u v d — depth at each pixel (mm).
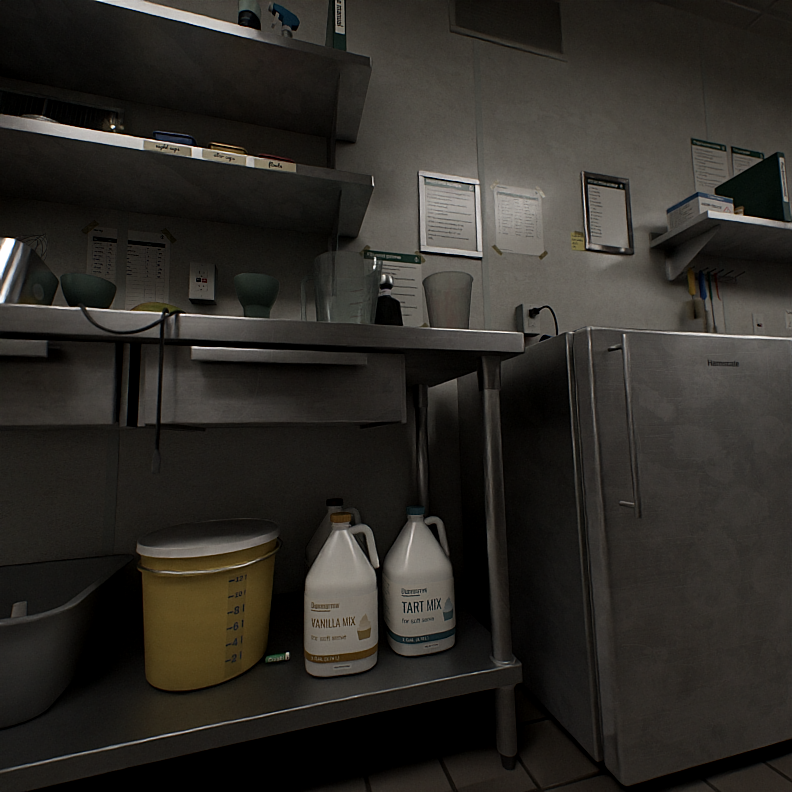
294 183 1091
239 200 1164
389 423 894
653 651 740
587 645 780
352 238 1393
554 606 873
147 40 1061
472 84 1589
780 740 796
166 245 1231
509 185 1589
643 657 733
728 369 860
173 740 632
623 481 761
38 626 669
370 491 1321
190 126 1286
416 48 1537
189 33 1044
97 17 1005
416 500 1359
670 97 1871
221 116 1305
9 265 673
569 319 1601
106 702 714
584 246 1655
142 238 1215
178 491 1173
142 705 703
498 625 808
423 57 1542
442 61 1563
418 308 1431
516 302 1544
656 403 800
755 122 2008
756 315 1872
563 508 845
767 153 2009
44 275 741
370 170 1437
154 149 966
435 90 1541
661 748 723
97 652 879
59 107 1183
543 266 1593
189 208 1200
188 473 1184
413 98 1513
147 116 1255
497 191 1570
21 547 1064
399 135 1482
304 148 1380
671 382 816
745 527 828
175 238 1240
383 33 1506
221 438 1217
